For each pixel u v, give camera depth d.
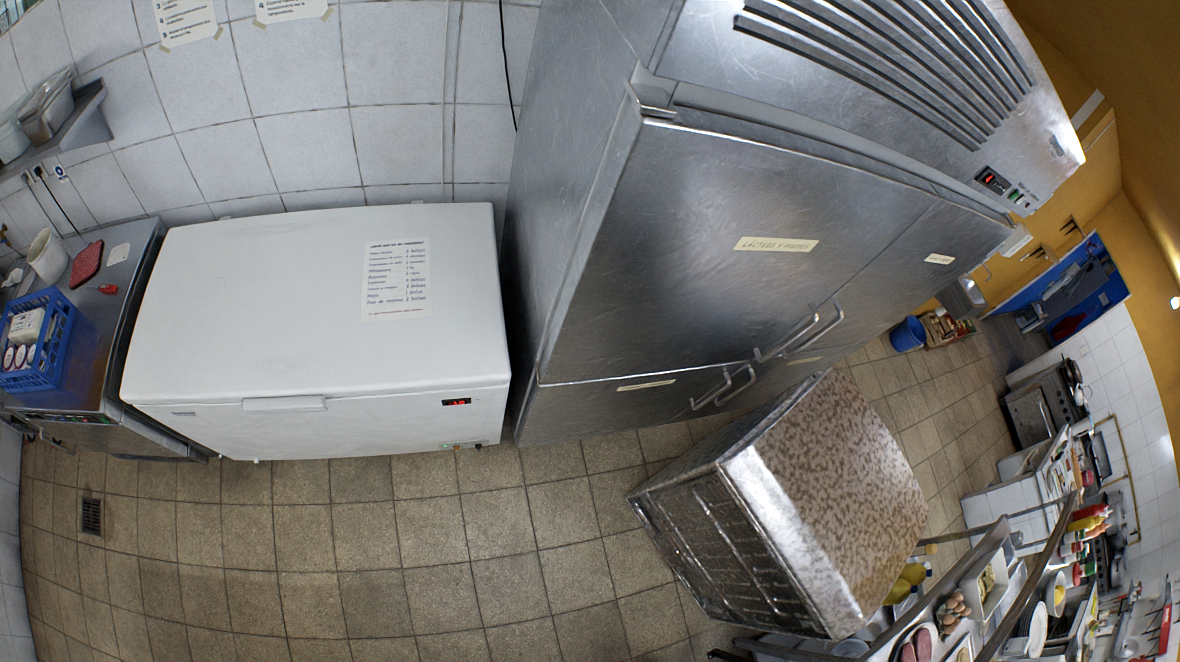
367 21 0.770
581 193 0.599
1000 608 1.008
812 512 1.011
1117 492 1.874
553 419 1.347
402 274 1.131
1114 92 0.767
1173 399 1.330
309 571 1.251
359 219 1.179
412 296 1.106
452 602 1.395
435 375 1.017
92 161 0.583
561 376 1.003
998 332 4.068
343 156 1.107
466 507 1.622
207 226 0.978
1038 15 0.994
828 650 1.259
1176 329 1.340
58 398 0.477
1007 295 3.528
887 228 0.712
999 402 3.255
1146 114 0.555
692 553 1.486
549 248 0.816
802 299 0.930
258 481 1.347
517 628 1.413
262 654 0.964
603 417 1.472
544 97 0.813
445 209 1.296
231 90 0.743
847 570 0.941
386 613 1.281
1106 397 2.219
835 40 0.338
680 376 1.237
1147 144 0.717
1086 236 2.297
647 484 1.678
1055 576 0.644
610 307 0.748
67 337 0.558
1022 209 0.791
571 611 1.512
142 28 0.418
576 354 0.903
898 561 0.992
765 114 0.491
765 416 1.265
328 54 0.803
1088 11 0.492
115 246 0.770
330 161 1.103
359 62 0.862
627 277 0.671
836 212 0.627
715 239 0.628
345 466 1.534
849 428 1.199
